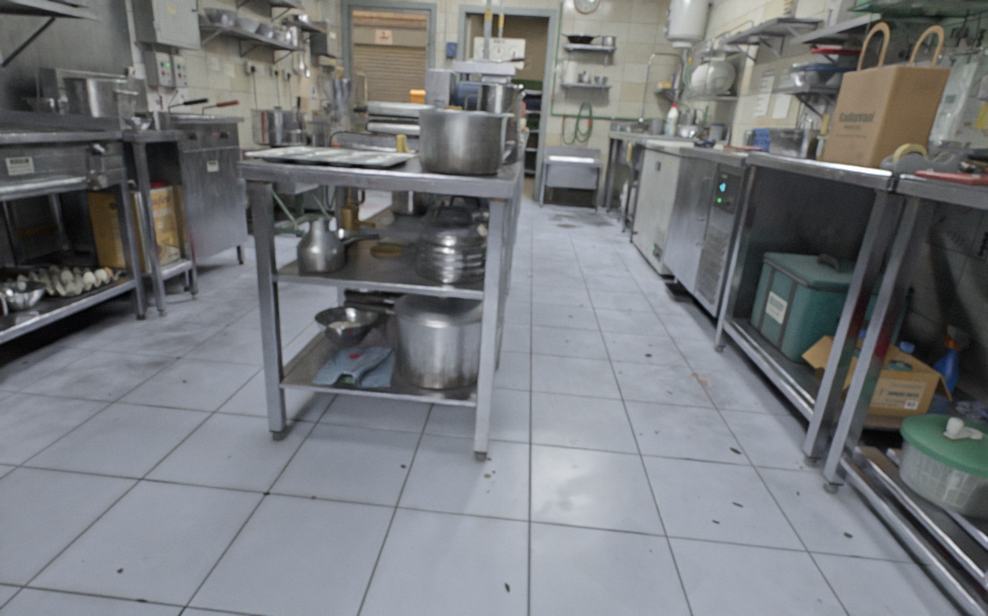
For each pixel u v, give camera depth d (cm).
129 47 303.8
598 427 173.7
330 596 107.4
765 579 118.4
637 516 135.1
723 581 117.2
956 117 188.2
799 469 158.5
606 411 183.8
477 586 111.9
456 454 155.1
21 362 191.1
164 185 253.2
